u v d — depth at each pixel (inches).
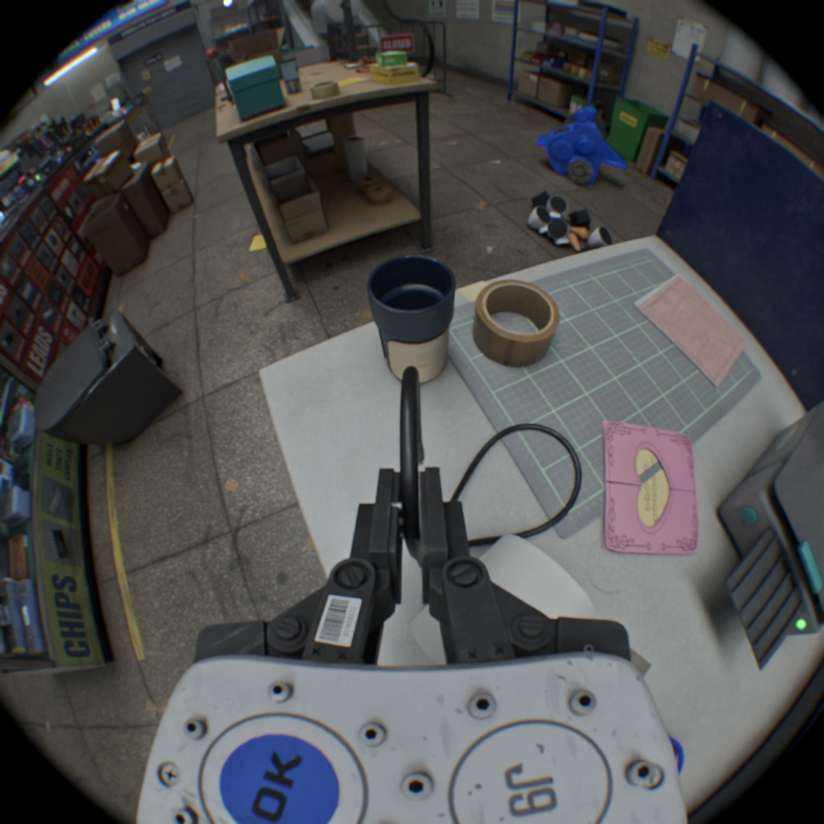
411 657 10.68
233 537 42.90
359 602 3.05
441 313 11.85
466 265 64.42
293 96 37.94
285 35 130.10
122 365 39.94
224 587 39.74
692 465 13.01
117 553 41.12
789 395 14.56
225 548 42.19
